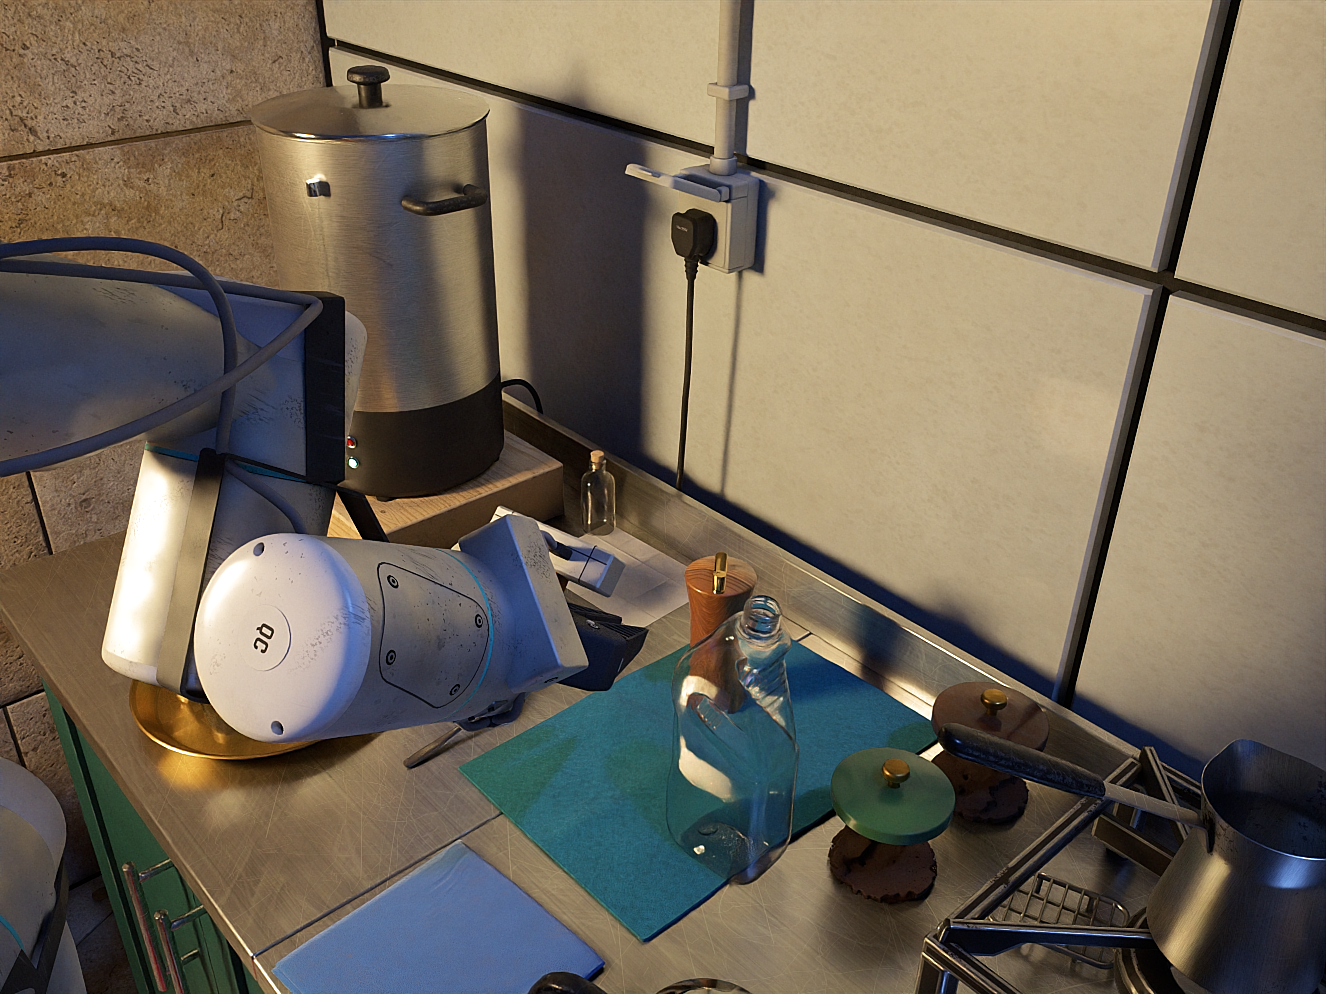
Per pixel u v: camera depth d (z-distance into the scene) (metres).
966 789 1.039
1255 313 0.895
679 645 1.226
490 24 1.451
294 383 0.610
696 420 1.405
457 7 1.490
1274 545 0.925
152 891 1.334
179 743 1.084
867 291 1.146
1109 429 0.999
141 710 1.104
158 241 1.718
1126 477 1.005
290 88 1.761
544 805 1.023
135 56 1.602
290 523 0.619
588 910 0.932
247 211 1.789
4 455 0.550
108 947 1.937
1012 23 0.945
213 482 0.585
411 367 1.247
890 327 1.139
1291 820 0.763
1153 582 1.016
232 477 0.601
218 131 1.715
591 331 1.503
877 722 1.123
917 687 1.155
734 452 1.372
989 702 0.994
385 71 1.197
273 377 0.604
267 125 1.147
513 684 0.664
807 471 1.291
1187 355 0.927
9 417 0.532
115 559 1.344
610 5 1.283
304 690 0.540
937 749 1.098
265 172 1.194
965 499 1.140
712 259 1.227
